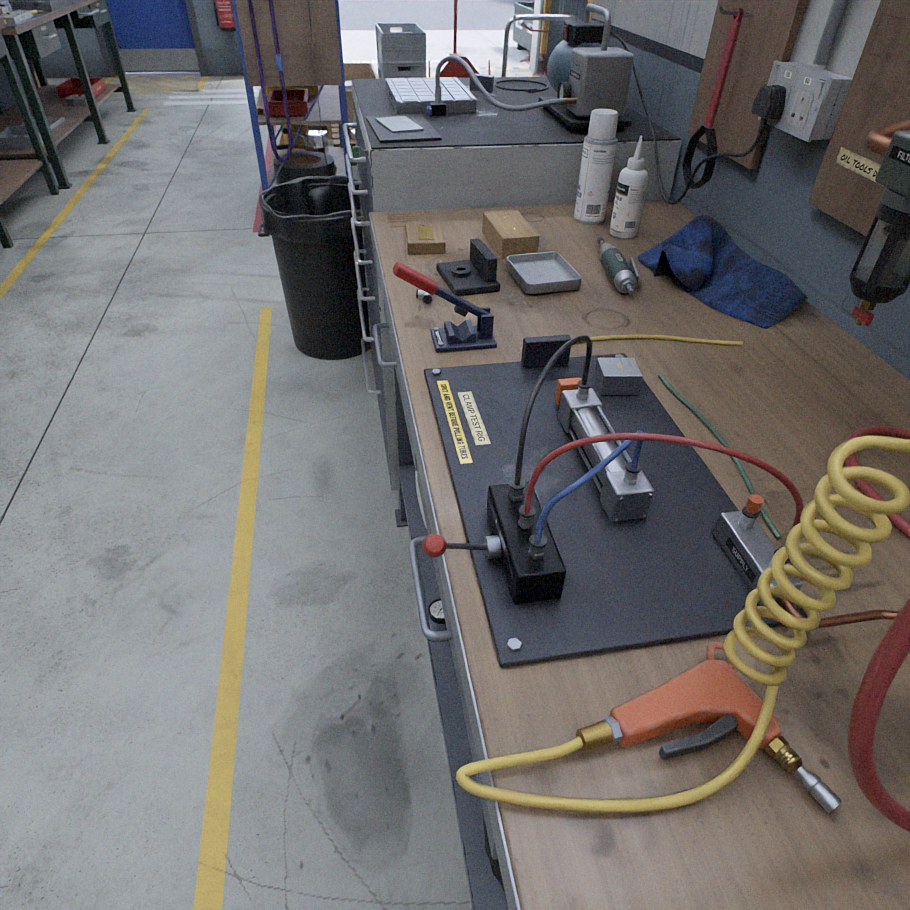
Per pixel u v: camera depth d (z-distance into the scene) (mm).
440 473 728
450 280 1082
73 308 2856
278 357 2574
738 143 1193
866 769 374
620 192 1229
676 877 425
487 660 546
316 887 1177
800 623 433
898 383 889
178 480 2009
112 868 1194
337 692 1472
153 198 3960
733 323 1014
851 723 361
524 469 724
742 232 1241
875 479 388
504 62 3531
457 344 932
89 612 1626
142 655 1536
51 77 6673
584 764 480
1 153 3914
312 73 3189
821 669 545
